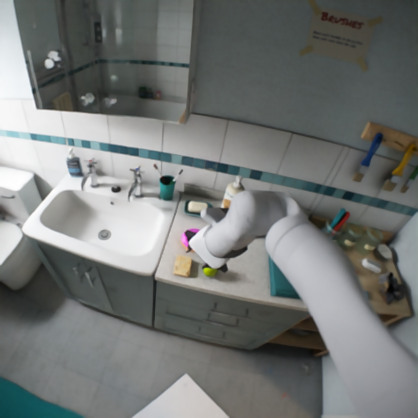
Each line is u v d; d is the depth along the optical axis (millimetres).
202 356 1228
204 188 1057
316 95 659
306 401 944
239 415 945
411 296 657
